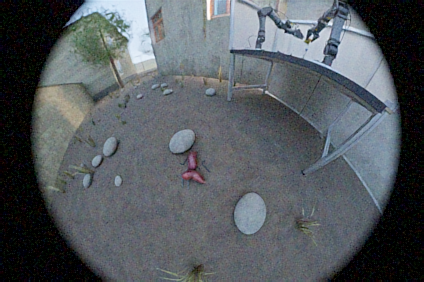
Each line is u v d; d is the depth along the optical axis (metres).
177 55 2.380
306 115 1.092
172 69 2.999
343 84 0.142
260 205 0.362
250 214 0.332
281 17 0.577
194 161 0.591
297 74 0.966
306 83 0.895
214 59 1.934
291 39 0.615
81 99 1.599
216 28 1.283
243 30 0.631
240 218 0.336
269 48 0.901
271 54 0.424
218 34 1.384
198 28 1.421
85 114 1.757
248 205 0.372
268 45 0.863
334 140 0.695
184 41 1.869
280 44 0.795
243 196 0.442
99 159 0.516
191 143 0.701
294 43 0.619
